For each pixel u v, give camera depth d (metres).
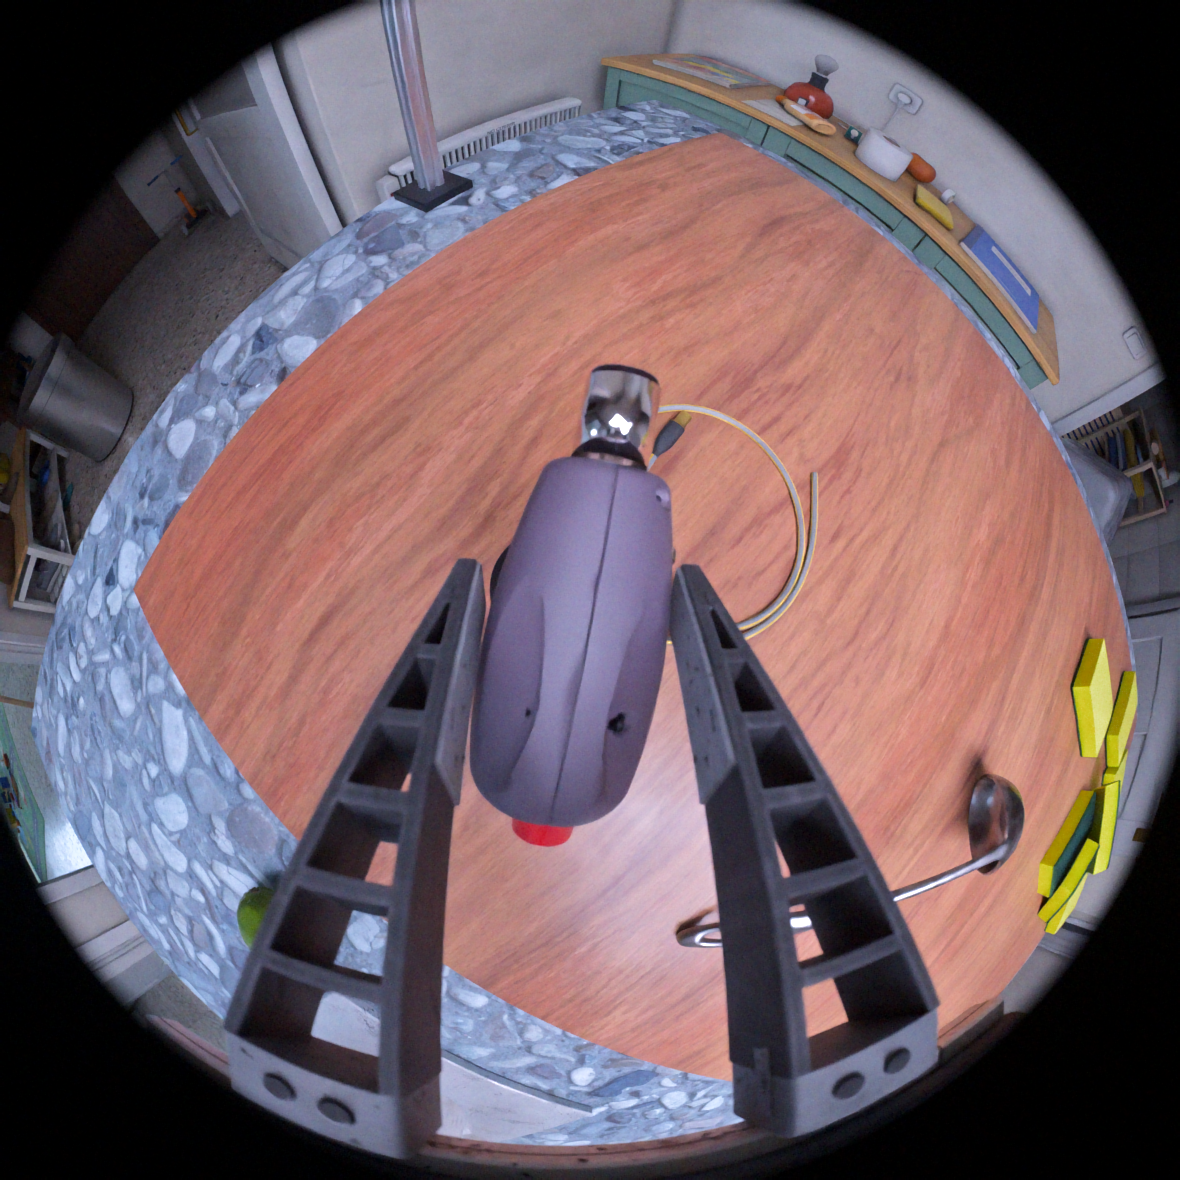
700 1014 0.231
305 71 0.224
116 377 1.196
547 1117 0.192
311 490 0.271
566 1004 0.231
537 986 0.232
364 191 0.625
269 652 0.255
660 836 0.254
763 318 0.308
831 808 0.052
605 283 0.304
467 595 0.084
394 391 0.283
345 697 0.255
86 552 0.253
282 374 0.285
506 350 0.291
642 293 0.304
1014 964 0.225
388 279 0.301
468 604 0.083
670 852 0.252
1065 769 0.272
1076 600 0.301
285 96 0.280
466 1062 0.213
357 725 0.253
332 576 0.264
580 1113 0.195
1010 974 0.221
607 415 0.084
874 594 0.282
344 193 0.609
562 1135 0.193
